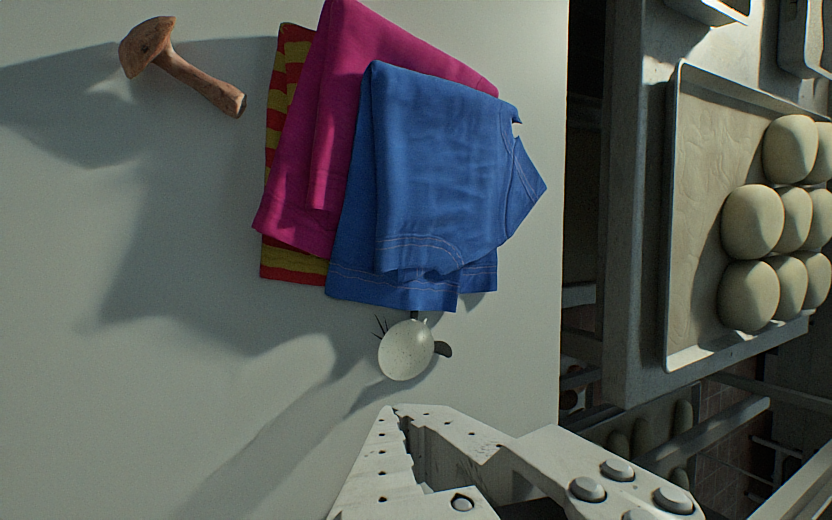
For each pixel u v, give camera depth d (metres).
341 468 0.272
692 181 0.530
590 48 0.969
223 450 0.231
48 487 0.191
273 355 0.242
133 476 0.209
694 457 0.988
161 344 0.211
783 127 0.618
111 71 0.192
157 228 0.206
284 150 0.218
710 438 0.723
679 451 0.662
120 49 0.180
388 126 0.237
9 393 0.181
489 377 0.339
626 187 0.480
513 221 0.336
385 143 0.237
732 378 0.907
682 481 0.939
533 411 0.373
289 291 0.245
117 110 0.194
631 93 0.469
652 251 0.497
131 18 0.194
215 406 0.227
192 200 0.214
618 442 0.785
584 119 0.985
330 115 0.225
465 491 0.075
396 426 0.117
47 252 0.185
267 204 0.215
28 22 0.176
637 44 0.460
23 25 0.175
